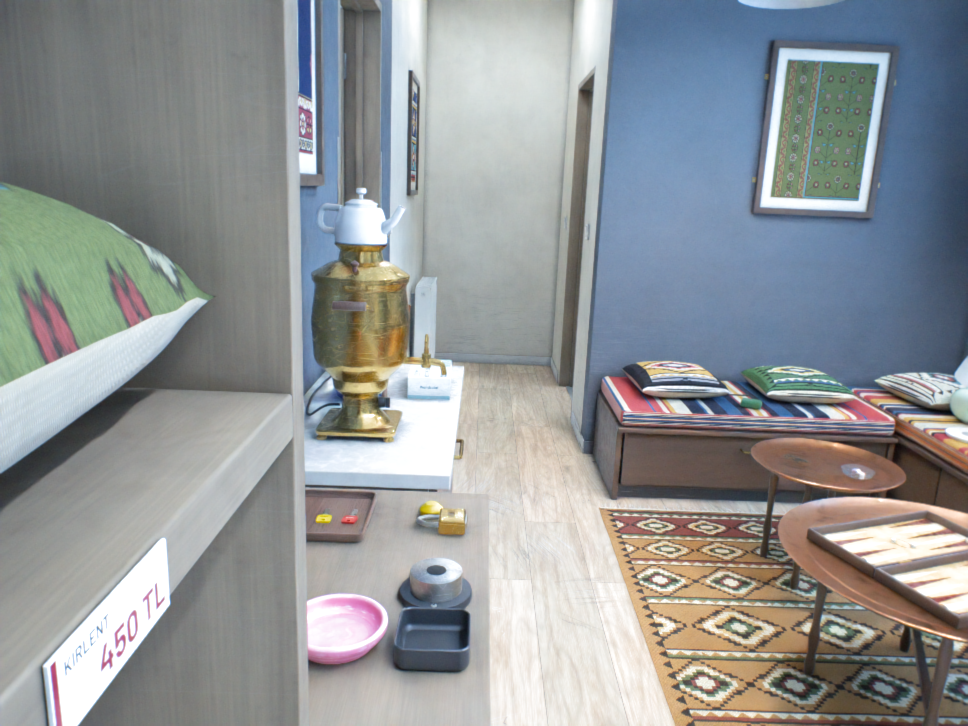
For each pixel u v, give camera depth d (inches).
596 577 105.55
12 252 8.19
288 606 15.60
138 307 10.80
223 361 14.36
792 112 139.76
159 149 13.44
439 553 44.87
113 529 8.66
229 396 14.10
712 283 147.57
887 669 87.26
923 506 91.88
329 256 88.77
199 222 13.75
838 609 99.70
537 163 217.98
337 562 43.28
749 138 141.20
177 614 15.62
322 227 64.79
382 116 128.16
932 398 132.67
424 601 38.77
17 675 6.11
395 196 151.01
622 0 135.35
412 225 188.77
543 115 214.87
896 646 91.91
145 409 13.10
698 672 85.20
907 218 144.99
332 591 40.19
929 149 142.00
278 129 13.38
